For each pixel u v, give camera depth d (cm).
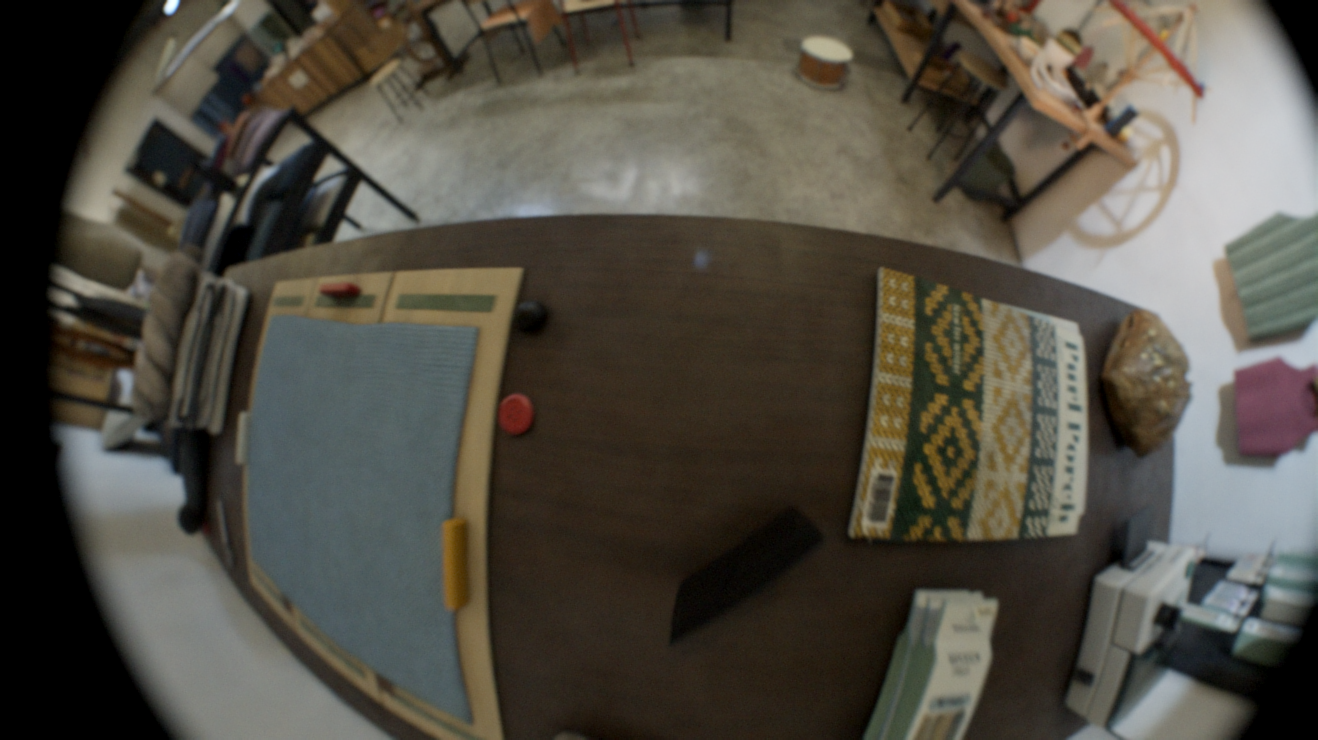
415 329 25.0
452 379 23.8
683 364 24.7
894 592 20.2
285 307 27.0
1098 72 56.4
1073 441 20.9
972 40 137.5
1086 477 21.0
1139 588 11.7
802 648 19.5
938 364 23.1
